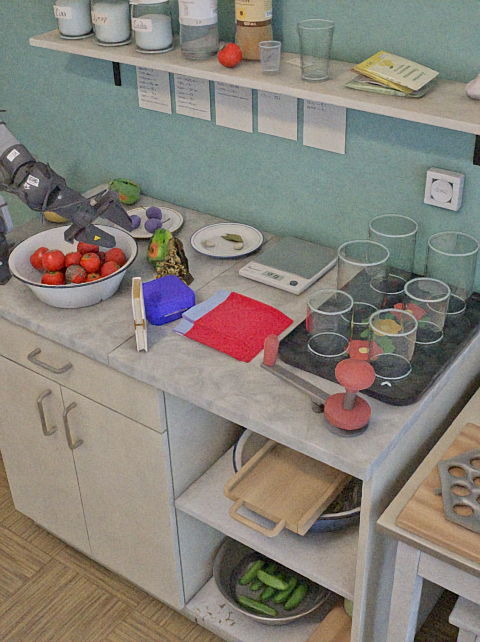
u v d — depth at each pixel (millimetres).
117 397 1759
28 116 2409
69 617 2151
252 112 1925
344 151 1822
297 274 1853
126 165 2260
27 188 1593
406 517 1397
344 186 1869
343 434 1426
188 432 1806
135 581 2106
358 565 1545
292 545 1726
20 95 2387
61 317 1773
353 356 1620
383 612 1746
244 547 2117
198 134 2055
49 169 1605
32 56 2280
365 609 1627
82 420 1888
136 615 2151
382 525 1410
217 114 1984
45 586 2236
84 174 2381
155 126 2128
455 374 1632
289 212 1999
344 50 1711
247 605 1997
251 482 1705
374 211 1853
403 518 1395
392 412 1482
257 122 1930
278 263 1896
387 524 1409
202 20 1704
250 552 2127
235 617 2007
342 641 1922
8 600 2200
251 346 1650
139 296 1600
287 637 1956
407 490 1474
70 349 1780
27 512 2298
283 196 1987
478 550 1333
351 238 1925
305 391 1478
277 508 1643
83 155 2345
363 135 1779
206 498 1845
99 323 1749
